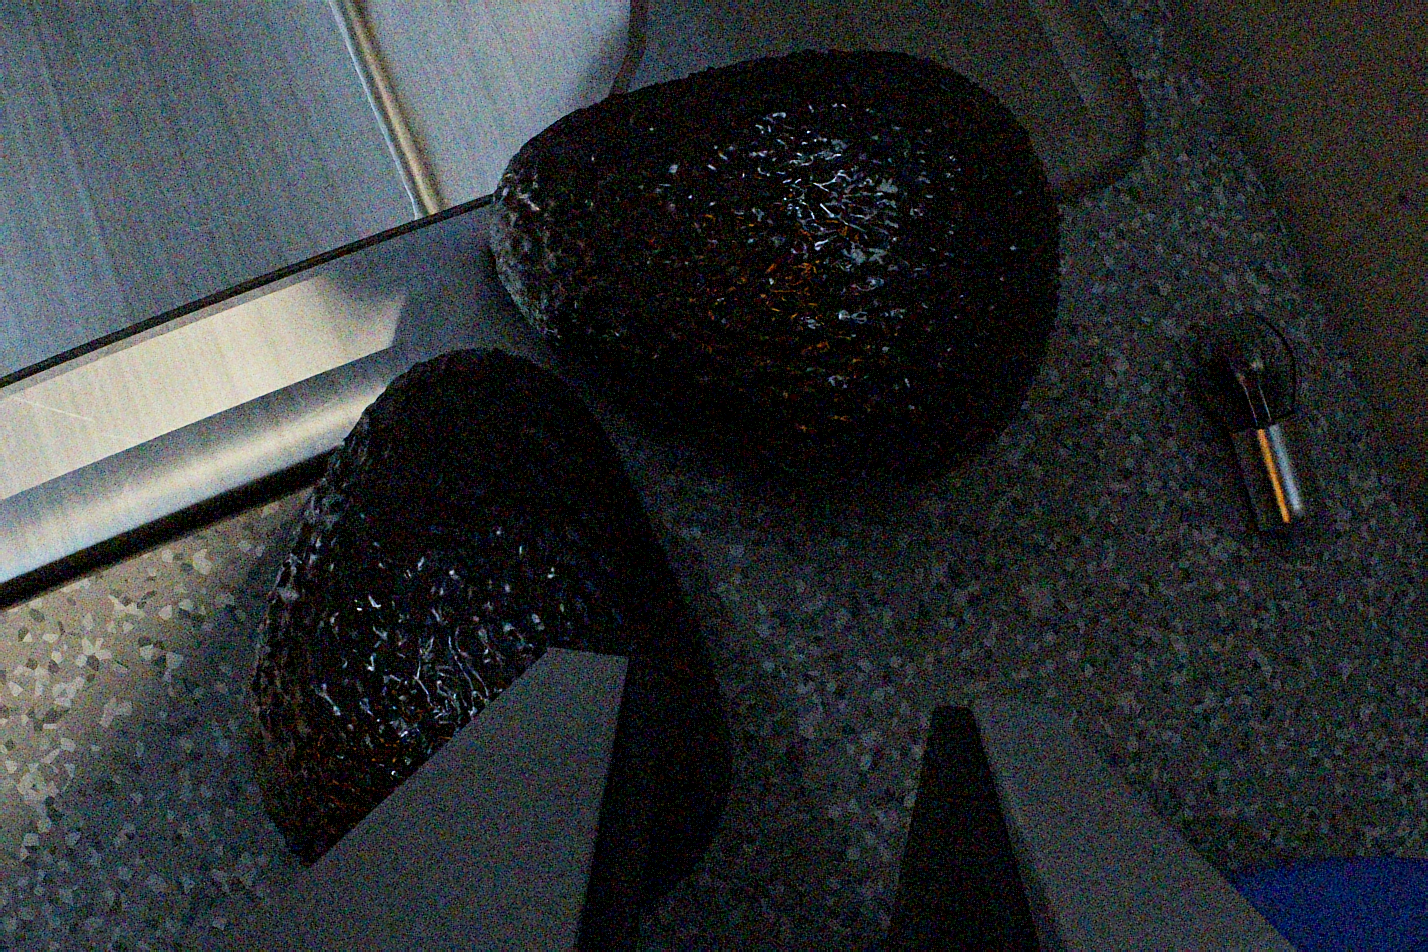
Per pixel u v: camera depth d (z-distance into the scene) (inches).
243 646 10.50
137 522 10.34
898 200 8.98
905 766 11.58
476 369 9.83
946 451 9.86
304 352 10.99
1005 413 10.00
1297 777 12.48
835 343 9.16
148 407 10.59
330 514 9.02
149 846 10.01
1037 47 13.31
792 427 9.58
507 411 9.50
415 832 2.23
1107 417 12.73
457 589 8.38
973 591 12.05
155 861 9.99
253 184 18.15
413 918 1.99
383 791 8.14
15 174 17.36
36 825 9.81
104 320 17.30
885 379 9.27
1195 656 12.46
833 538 11.84
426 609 8.29
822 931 11.13
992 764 2.84
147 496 10.39
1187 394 13.00
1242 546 12.82
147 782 10.10
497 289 11.48
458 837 2.24
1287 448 12.37
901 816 11.48
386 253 11.32
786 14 12.69
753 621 11.53
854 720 11.56
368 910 1.99
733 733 11.29
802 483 11.87
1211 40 14.16
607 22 13.08
